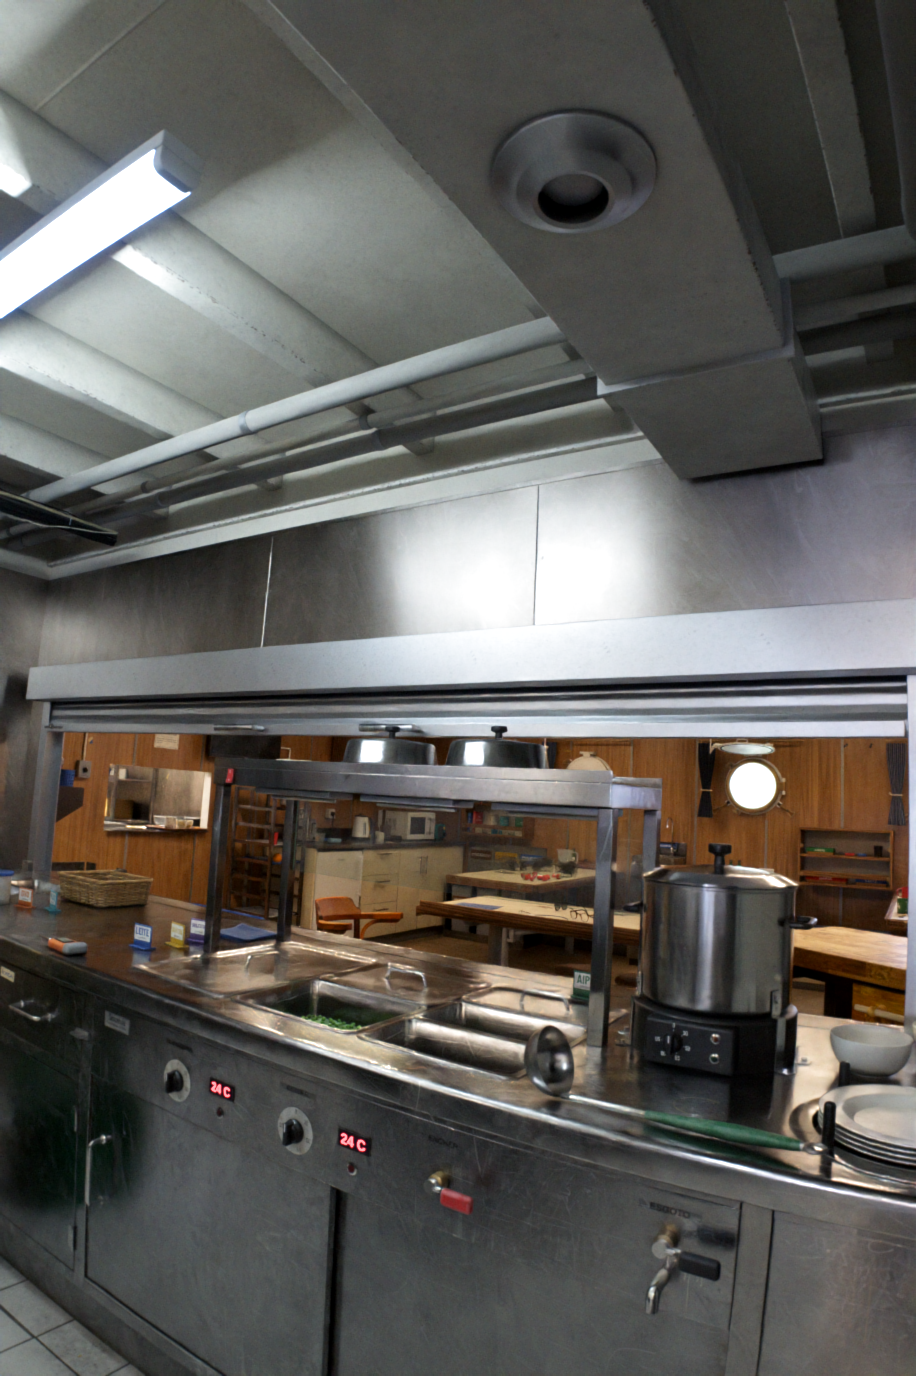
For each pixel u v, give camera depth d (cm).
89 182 128.9
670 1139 93.7
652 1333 92.6
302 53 95.3
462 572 210.1
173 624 276.8
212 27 103.9
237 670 240.9
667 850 666.7
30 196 122.6
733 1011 121.8
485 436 213.1
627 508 186.1
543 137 81.2
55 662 319.0
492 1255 107.0
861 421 158.4
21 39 104.2
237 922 235.6
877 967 211.2
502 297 170.0
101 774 505.6
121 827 532.9
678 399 140.1
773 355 121.1
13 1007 173.8
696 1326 89.9
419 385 211.5
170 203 116.7
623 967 625.1
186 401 222.9
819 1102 98.7
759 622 156.4
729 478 173.1
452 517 214.8
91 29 103.4
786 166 123.9
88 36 104.6
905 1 64.7
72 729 302.4
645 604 180.0
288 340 172.8
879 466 155.0
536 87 76.0
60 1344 151.1
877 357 156.1
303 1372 118.8
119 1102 154.2
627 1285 93.0
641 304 113.0
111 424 242.3
